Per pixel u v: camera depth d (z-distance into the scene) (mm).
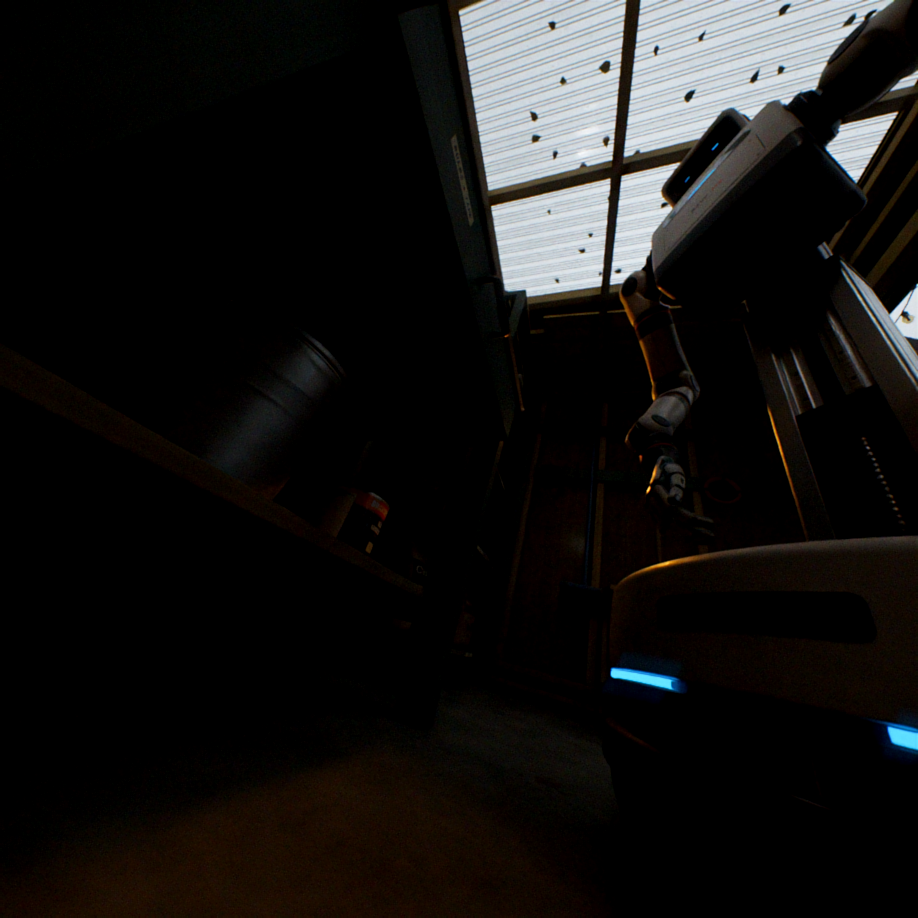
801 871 141
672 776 202
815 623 173
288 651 937
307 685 653
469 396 794
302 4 249
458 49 434
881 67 498
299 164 455
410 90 364
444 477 1689
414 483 1275
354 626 933
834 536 419
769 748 176
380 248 531
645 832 218
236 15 207
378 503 714
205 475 277
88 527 543
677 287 711
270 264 607
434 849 262
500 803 374
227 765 298
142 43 167
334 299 641
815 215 562
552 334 2084
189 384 386
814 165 514
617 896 267
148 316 594
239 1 208
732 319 1764
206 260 648
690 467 2049
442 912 204
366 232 514
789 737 170
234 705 444
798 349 578
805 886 138
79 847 180
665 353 809
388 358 748
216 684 509
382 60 344
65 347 504
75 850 178
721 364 1982
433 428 956
